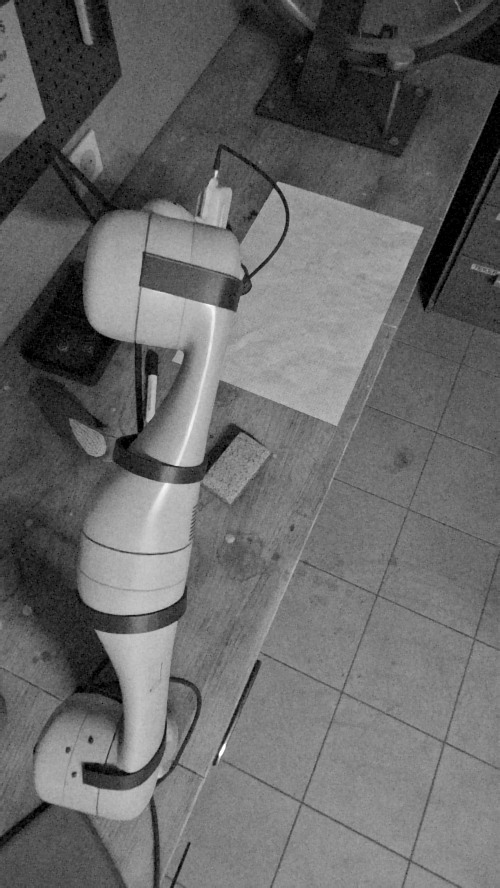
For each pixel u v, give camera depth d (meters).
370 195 1.172
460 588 1.721
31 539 0.901
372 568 1.751
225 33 1.371
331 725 1.583
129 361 1.027
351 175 1.196
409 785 1.521
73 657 0.830
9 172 0.869
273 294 1.078
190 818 1.504
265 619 0.845
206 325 0.390
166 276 0.374
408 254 1.108
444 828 1.482
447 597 1.712
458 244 1.800
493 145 1.929
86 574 0.442
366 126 1.235
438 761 1.543
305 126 1.245
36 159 0.912
